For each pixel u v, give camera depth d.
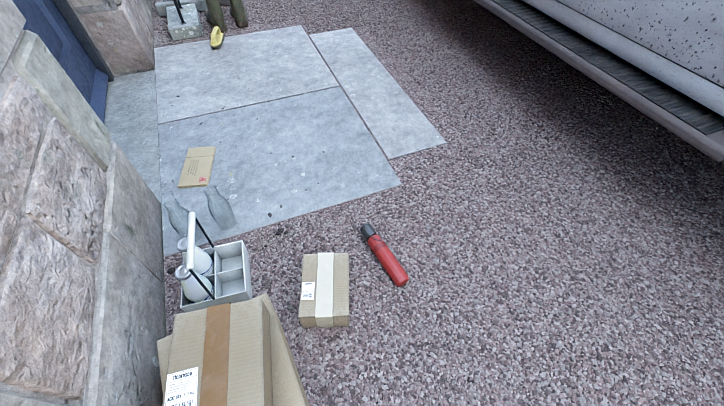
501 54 2.021
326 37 2.129
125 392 0.705
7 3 0.712
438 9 2.417
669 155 1.489
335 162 1.431
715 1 0.937
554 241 1.199
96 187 0.843
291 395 0.717
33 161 0.656
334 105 1.684
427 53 2.024
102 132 0.960
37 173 0.649
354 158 1.448
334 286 0.988
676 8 1.019
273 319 0.817
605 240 1.204
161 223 1.257
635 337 0.998
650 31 1.102
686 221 1.266
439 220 1.249
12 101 0.637
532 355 0.958
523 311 1.037
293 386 0.727
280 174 1.384
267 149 1.477
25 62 0.708
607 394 0.904
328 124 1.590
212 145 1.488
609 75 1.204
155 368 0.860
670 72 1.096
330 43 2.082
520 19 1.485
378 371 0.930
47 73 0.775
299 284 1.082
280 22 2.264
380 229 1.224
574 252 1.174
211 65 1.903
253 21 2.267
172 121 1.595
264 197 1.306
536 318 1.025
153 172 1.387
